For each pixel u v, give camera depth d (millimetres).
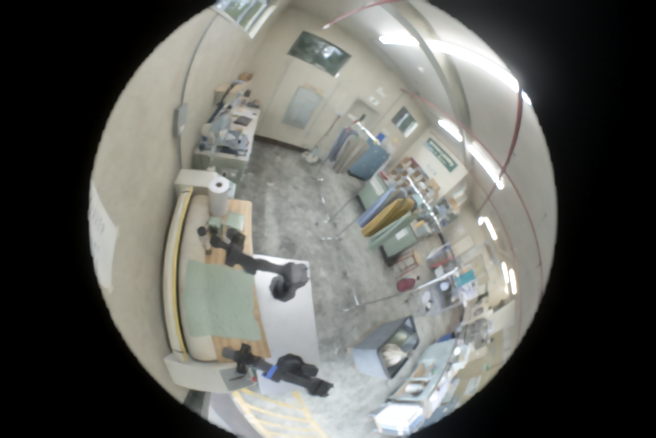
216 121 630
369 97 2748
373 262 2737
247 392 519
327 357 1245
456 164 3049
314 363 667
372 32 913
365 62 1920
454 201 3640
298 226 2299
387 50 1293
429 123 3586
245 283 673
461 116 1255
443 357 1159
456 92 897
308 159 3352
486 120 794
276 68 1772
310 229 2395
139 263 250
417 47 705
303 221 2415
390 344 1258
